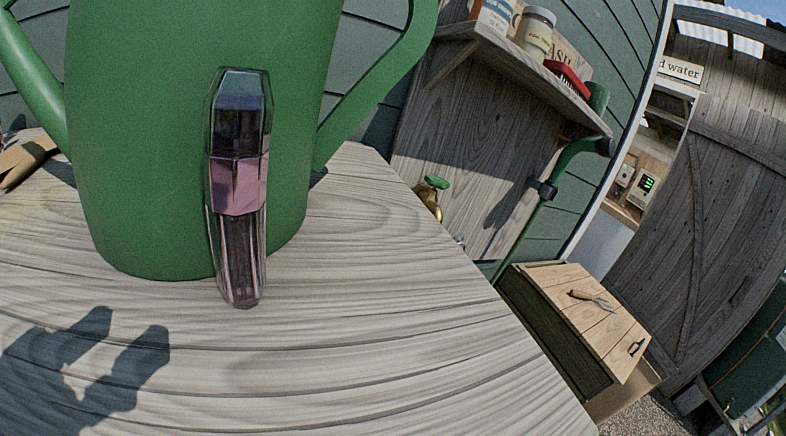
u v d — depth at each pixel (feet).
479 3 0.900
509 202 2.152
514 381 0.355
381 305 0.441
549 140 1.888
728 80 1.843
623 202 11.099
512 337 0.448
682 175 3.332
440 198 1.854
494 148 1.750
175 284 0.322
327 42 0.360
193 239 0.310
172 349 0.239
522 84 1.417
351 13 1.028
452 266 0.613
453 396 0.315
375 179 0.984
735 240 1.983
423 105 1.399
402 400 0.295
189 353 0.247
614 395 2.298
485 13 0.913
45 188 0.299
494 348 0.414
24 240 0.178
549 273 2.698
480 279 0.597
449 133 1.563
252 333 0.314
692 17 1.797
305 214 0.602
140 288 0.283
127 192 0.224
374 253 0.570
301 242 0.527
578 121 1.640
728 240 2.146
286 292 0.400
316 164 0.608
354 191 0.830
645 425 2.559
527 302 2.545
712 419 1.873
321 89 0.432
